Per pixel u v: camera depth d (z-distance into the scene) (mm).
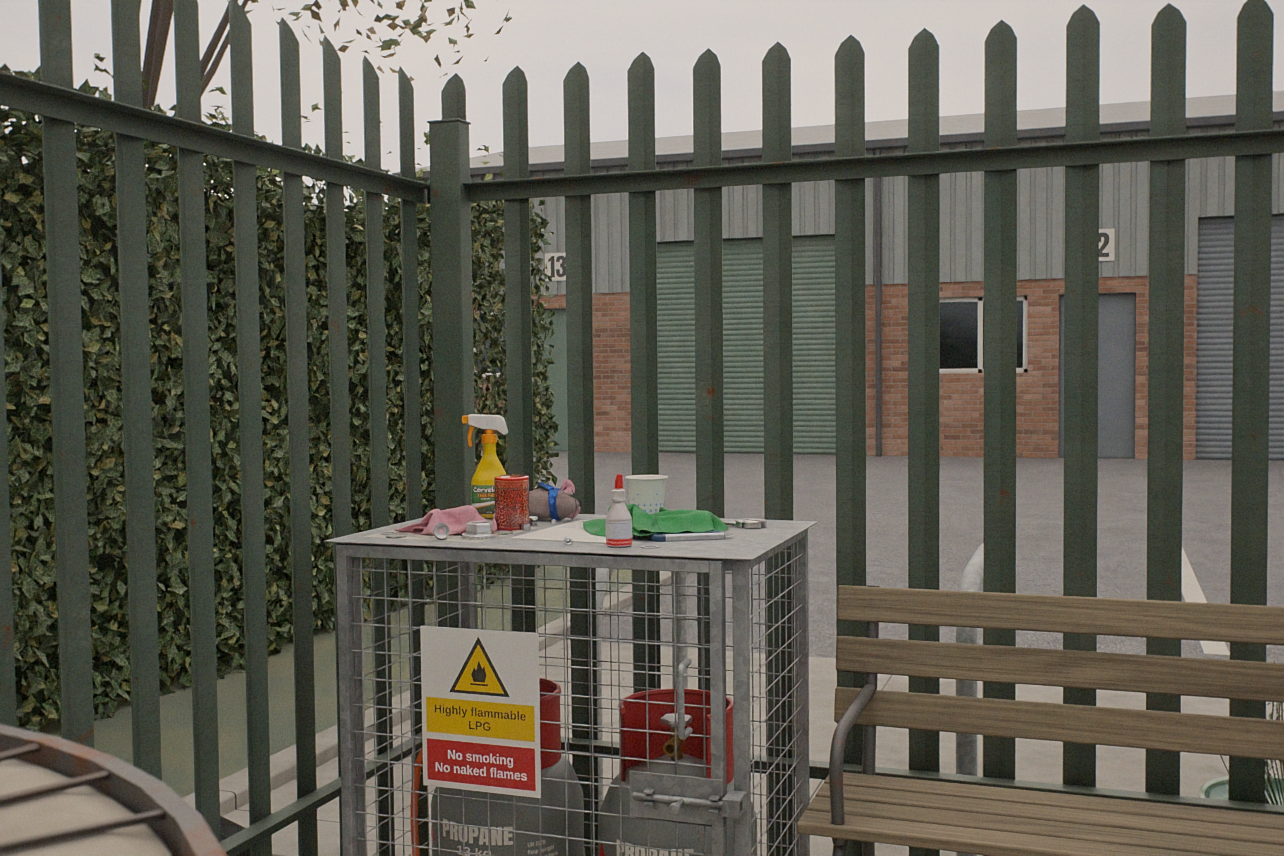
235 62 2423
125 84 2147
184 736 4315
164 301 4973
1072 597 2441
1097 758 4031
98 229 4743
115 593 4798
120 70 2140
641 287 2911
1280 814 2500
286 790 3809
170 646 4913
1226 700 4701
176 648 5156
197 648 2329
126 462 2144
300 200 2601
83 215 4429
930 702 2502
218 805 2366
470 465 3036
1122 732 2381
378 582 2909
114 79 2108
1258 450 2496
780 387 2816
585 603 2998
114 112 2098
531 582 3035
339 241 2742
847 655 2567
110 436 4518
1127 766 3949
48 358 4521
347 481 2769
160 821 387
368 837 3420
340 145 2736
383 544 2393
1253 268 2488
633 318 2913
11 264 4052
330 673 5183
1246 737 2312
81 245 4376
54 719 4412
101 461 4491
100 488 4506
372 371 2884
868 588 2570
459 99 3043
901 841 2187
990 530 2673
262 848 2505
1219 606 2353
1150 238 2536
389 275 6352
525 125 2982
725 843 2210
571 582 2993
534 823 2519
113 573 4680
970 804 2328
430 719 2386
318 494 6004
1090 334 2590
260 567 2486
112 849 362
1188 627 2366
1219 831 2183
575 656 3003
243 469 2446
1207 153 2488
